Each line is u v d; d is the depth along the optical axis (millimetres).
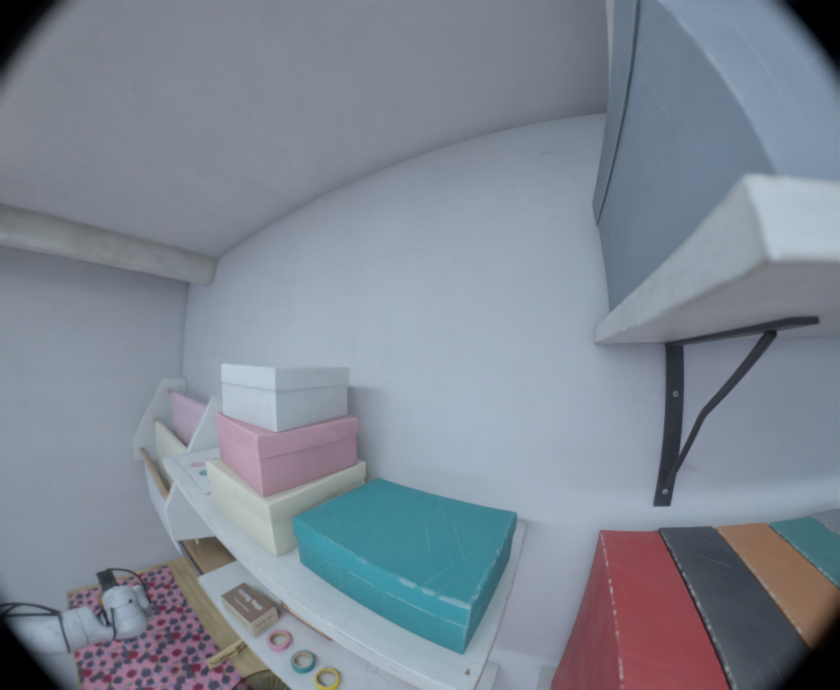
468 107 310
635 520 234
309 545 201
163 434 658
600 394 275
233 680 337
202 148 328
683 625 83
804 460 126
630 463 248
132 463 723
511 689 252
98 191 326
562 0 134
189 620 483
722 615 73
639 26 56
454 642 124
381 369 424
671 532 189
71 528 426
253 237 688
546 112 299
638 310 122
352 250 476
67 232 369
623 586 143
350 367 456
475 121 337
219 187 448
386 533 207
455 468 354
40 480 374
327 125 339
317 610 156
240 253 723
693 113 54
